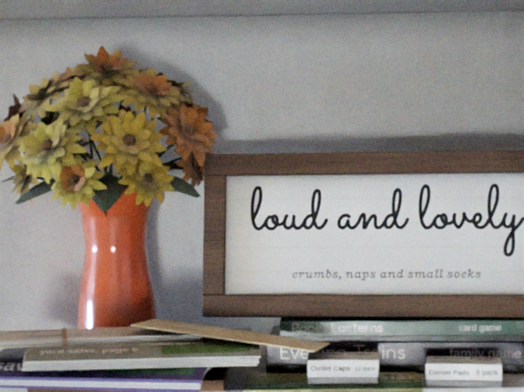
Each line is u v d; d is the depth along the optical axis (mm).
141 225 1808
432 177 1709
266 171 1728
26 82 1918
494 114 1909
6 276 1935
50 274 1934
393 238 1704
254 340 1569
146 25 1910
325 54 1908
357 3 1727
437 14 1902
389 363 1675
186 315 1934
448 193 1704
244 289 1718
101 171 1837
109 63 1758
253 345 1560
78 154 1689
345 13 1892
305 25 1907
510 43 1903
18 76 1918
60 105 1696
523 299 1663
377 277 1699
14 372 1557
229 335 1591
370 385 1579
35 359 1525
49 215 1929
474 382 1582
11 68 1917
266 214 1729
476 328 1665
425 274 1692
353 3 1726
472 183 1702
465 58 1905
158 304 1934
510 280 1678
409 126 1912
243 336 1597
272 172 1727
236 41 1910
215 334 1585
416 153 1707
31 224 1930
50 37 1914
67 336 1590
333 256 1710
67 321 1938
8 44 1915
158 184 1692
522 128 1910
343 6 1770
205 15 1887
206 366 1536
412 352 1672
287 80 1912
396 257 1700
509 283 1678
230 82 1913
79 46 1914
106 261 1792
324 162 1720
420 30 1904
